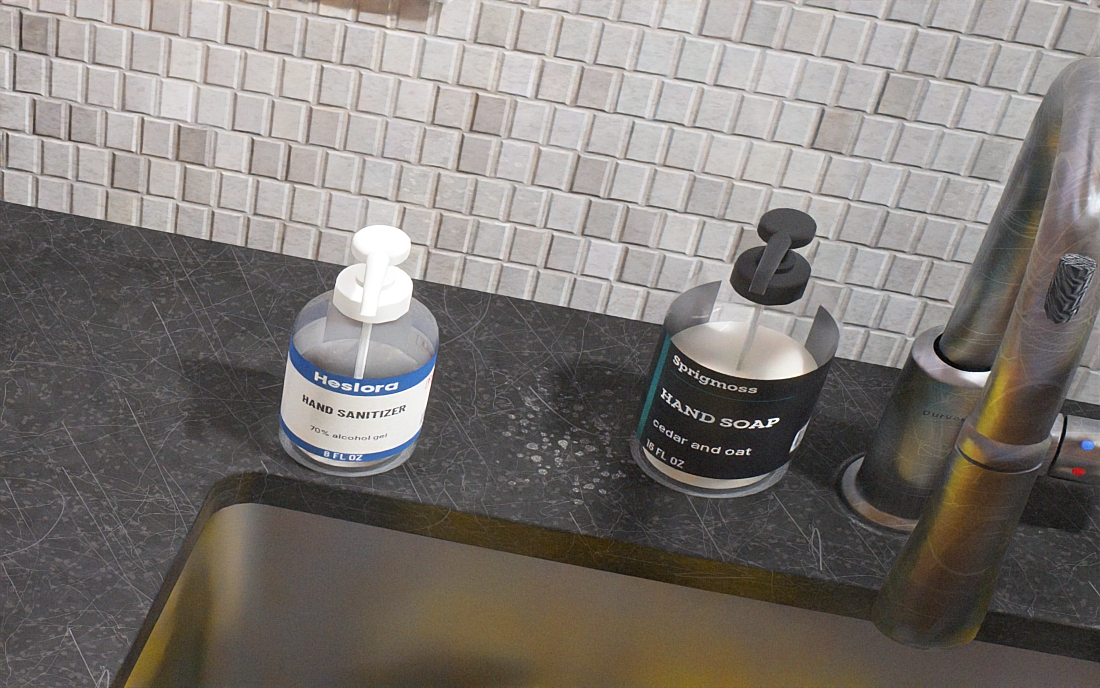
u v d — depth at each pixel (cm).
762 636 126.7
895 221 126.6
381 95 129.3
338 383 121.2
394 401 122.3
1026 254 111.6
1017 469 95.4
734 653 128.2
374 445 124.5
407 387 121.9
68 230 140.0
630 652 130.1
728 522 124.9
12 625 118.5
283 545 130.9
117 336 133.7
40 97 135.4
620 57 123.6
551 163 129.7
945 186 124.2
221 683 139.5
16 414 129.1
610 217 131.3
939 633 99.8
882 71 120.1
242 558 132.0
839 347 133.9
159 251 138.9
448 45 125.8
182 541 123.0
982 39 117.3
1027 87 118.6
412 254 136.8
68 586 120.4
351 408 122.3
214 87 131.8
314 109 131.1
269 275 137.7
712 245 130.9
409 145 131.2
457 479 126.6
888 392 132.2
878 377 133.1
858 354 133.9
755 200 128.0
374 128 131.0
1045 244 93.2
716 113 124.6
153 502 124.8
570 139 128.2
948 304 129.7
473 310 136.2
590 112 126.6
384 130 130.9
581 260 134.0
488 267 136.1
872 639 124.9
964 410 118.1
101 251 138.8
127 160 137.2
